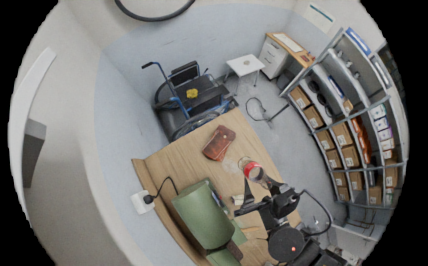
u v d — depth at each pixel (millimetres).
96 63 406
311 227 369
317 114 1209
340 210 1043
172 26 664
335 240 697
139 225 282
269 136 1508
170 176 552
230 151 579
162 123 1590
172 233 387
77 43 215
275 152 1447
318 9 422
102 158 298
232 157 571
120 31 461
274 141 1487
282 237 112
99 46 441
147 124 978
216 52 1188
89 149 251
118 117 529
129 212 283
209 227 287
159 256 238
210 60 1274
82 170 191
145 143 747
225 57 1337
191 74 1120
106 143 354
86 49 300
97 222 148
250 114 1597
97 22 282
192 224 294
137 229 260
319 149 1423
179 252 337
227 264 235
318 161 1372
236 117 625
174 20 619
